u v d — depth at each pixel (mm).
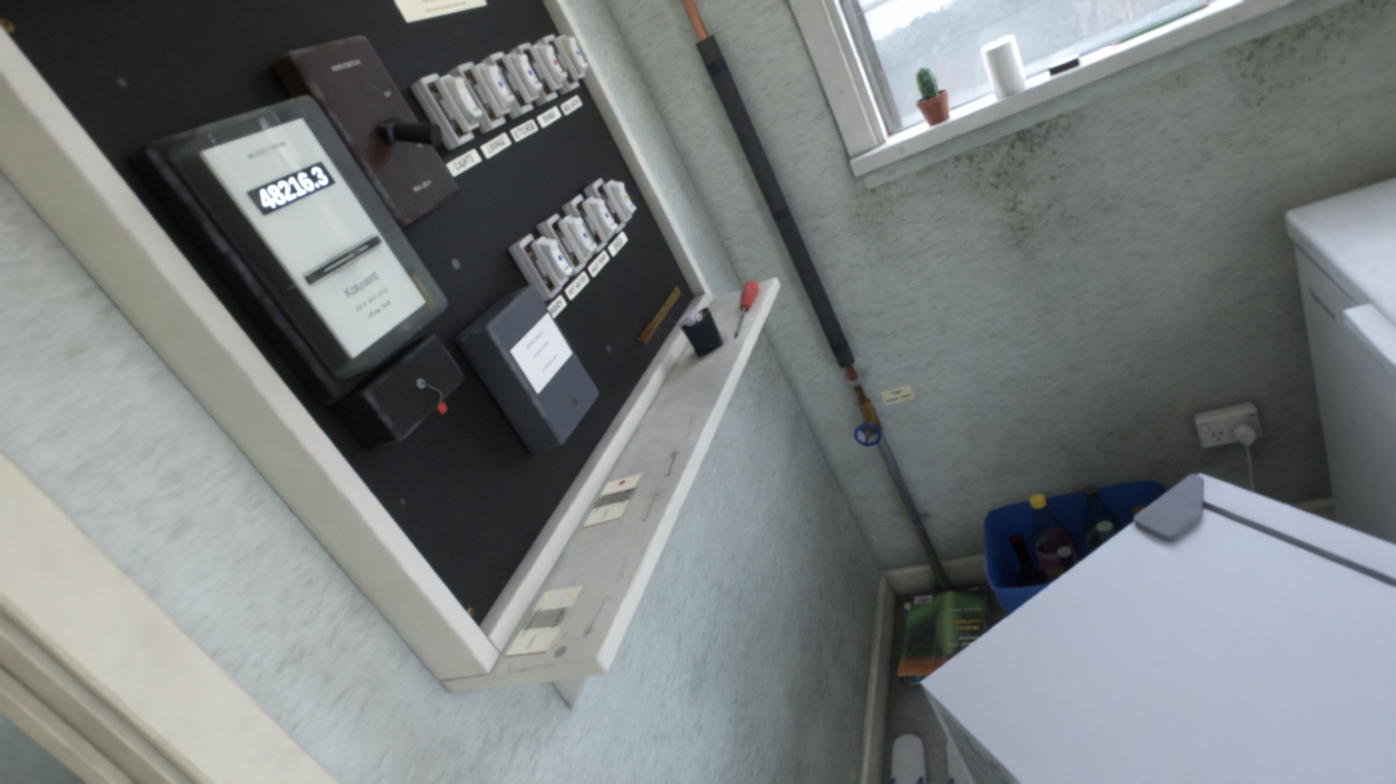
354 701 718
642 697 1101
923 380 1875
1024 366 1790
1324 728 667
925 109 1523
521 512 908
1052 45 1499
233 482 673
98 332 610
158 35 665
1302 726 676
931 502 2061
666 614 1209
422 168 860
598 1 1563
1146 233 1571
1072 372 1768
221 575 644
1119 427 1810
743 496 1562
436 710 794
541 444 931
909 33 1551
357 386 720
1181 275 1596
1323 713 677
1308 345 1606
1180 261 1583
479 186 996
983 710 828
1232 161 1465
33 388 563
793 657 1573
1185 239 1558
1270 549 836
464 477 843
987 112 1486
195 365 638
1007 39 1454
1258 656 745
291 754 641
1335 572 781
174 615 606
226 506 662
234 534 662
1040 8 1477
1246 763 671
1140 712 750
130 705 552
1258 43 1359
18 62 542
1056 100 1485
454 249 923
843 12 1539
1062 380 1784
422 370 763
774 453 1763
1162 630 813
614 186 1211
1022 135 1533
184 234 640
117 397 610
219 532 651
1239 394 1697
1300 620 756
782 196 1680
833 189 1684
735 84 1620
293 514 713
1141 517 941
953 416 1906
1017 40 1512
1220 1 1355
